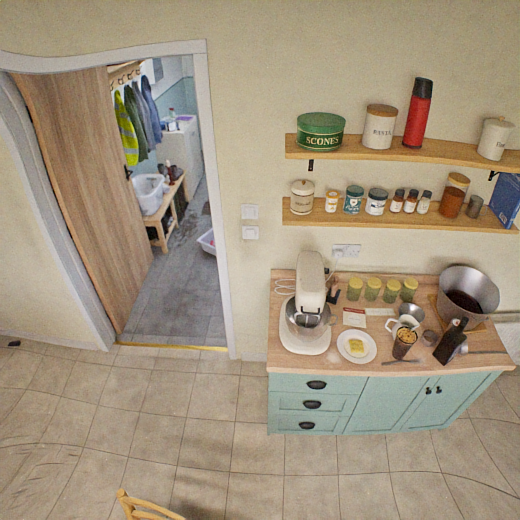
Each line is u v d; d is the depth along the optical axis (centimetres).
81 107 189.7
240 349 234.0
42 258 188.1
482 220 134.0
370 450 187.6
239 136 133.9
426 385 146.8
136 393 220.4
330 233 162.6
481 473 174.8
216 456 188.1
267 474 179.2
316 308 127.1
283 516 159.1
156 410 211.1
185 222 384.1
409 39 104.2
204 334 259.1
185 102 502.0
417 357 140.8
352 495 166.2
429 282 174.8
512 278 174.0
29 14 107.6
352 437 195.5
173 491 169.1
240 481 175.8
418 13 98.8
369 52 109.6
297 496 167.7
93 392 218.9
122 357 243.0
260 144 135.4
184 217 392.7
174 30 108.6
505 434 189.9
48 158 161.4
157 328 264.3
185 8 103.1
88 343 241.4
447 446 183.7
